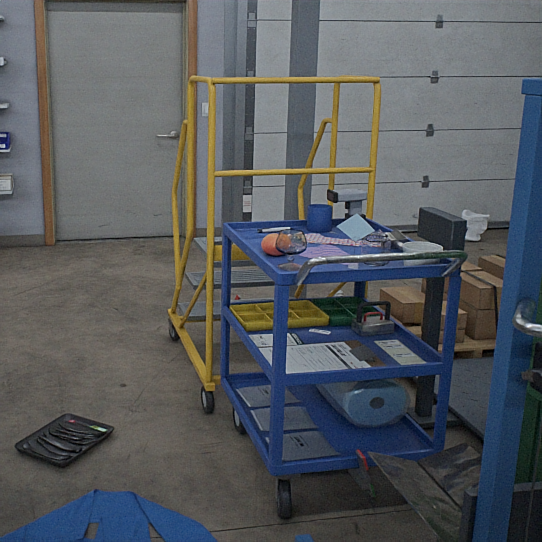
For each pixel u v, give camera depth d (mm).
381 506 2125
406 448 2129
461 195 5484
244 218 5237
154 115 5105
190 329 3516
